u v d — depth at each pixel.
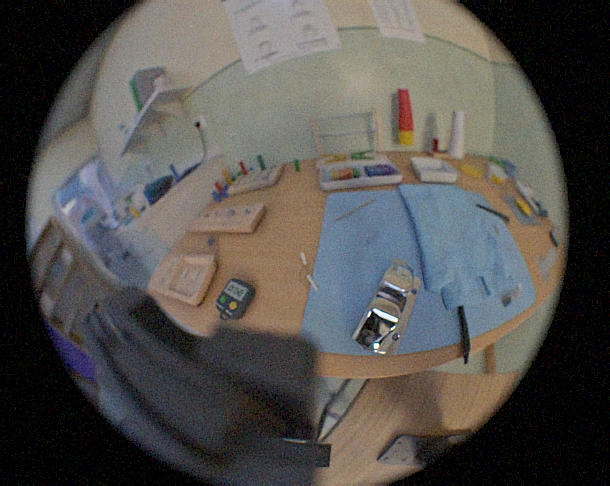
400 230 0.264
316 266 0.264
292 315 0.211
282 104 0.551
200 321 0.226
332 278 0.238
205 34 0.268
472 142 0.370
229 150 0.748
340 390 0.405
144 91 0.320
